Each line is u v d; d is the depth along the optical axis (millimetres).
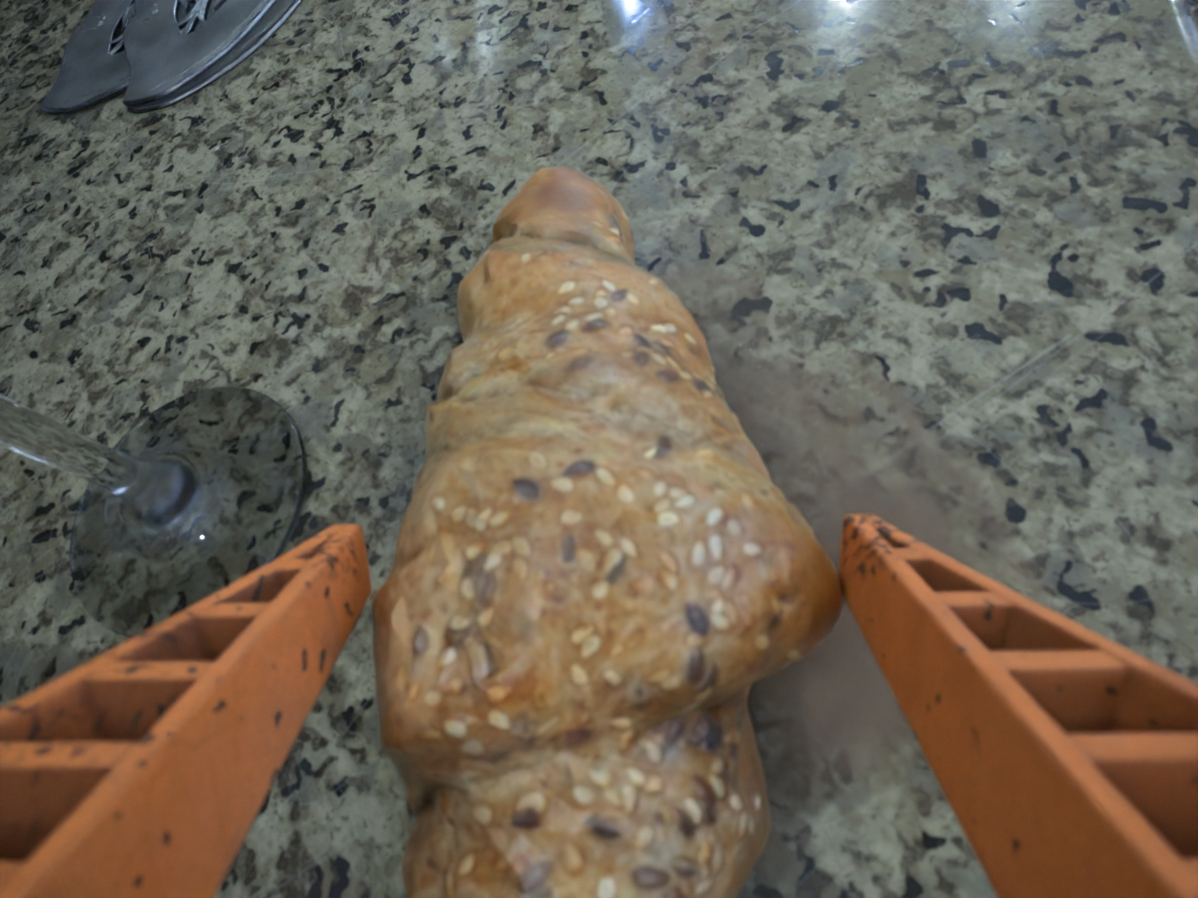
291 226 186
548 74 187
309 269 178
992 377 126
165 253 194
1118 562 109
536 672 77
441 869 81
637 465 84
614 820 75
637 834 76
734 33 177
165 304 186
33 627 153
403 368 158
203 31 226
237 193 198
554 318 105
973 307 132
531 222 127
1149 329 123
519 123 182
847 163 152
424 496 93
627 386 93
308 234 184
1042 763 54
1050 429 120
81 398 178
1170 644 103
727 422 97
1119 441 116
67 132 232
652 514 81
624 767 78
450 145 185
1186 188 132
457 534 87
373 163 189
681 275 150
